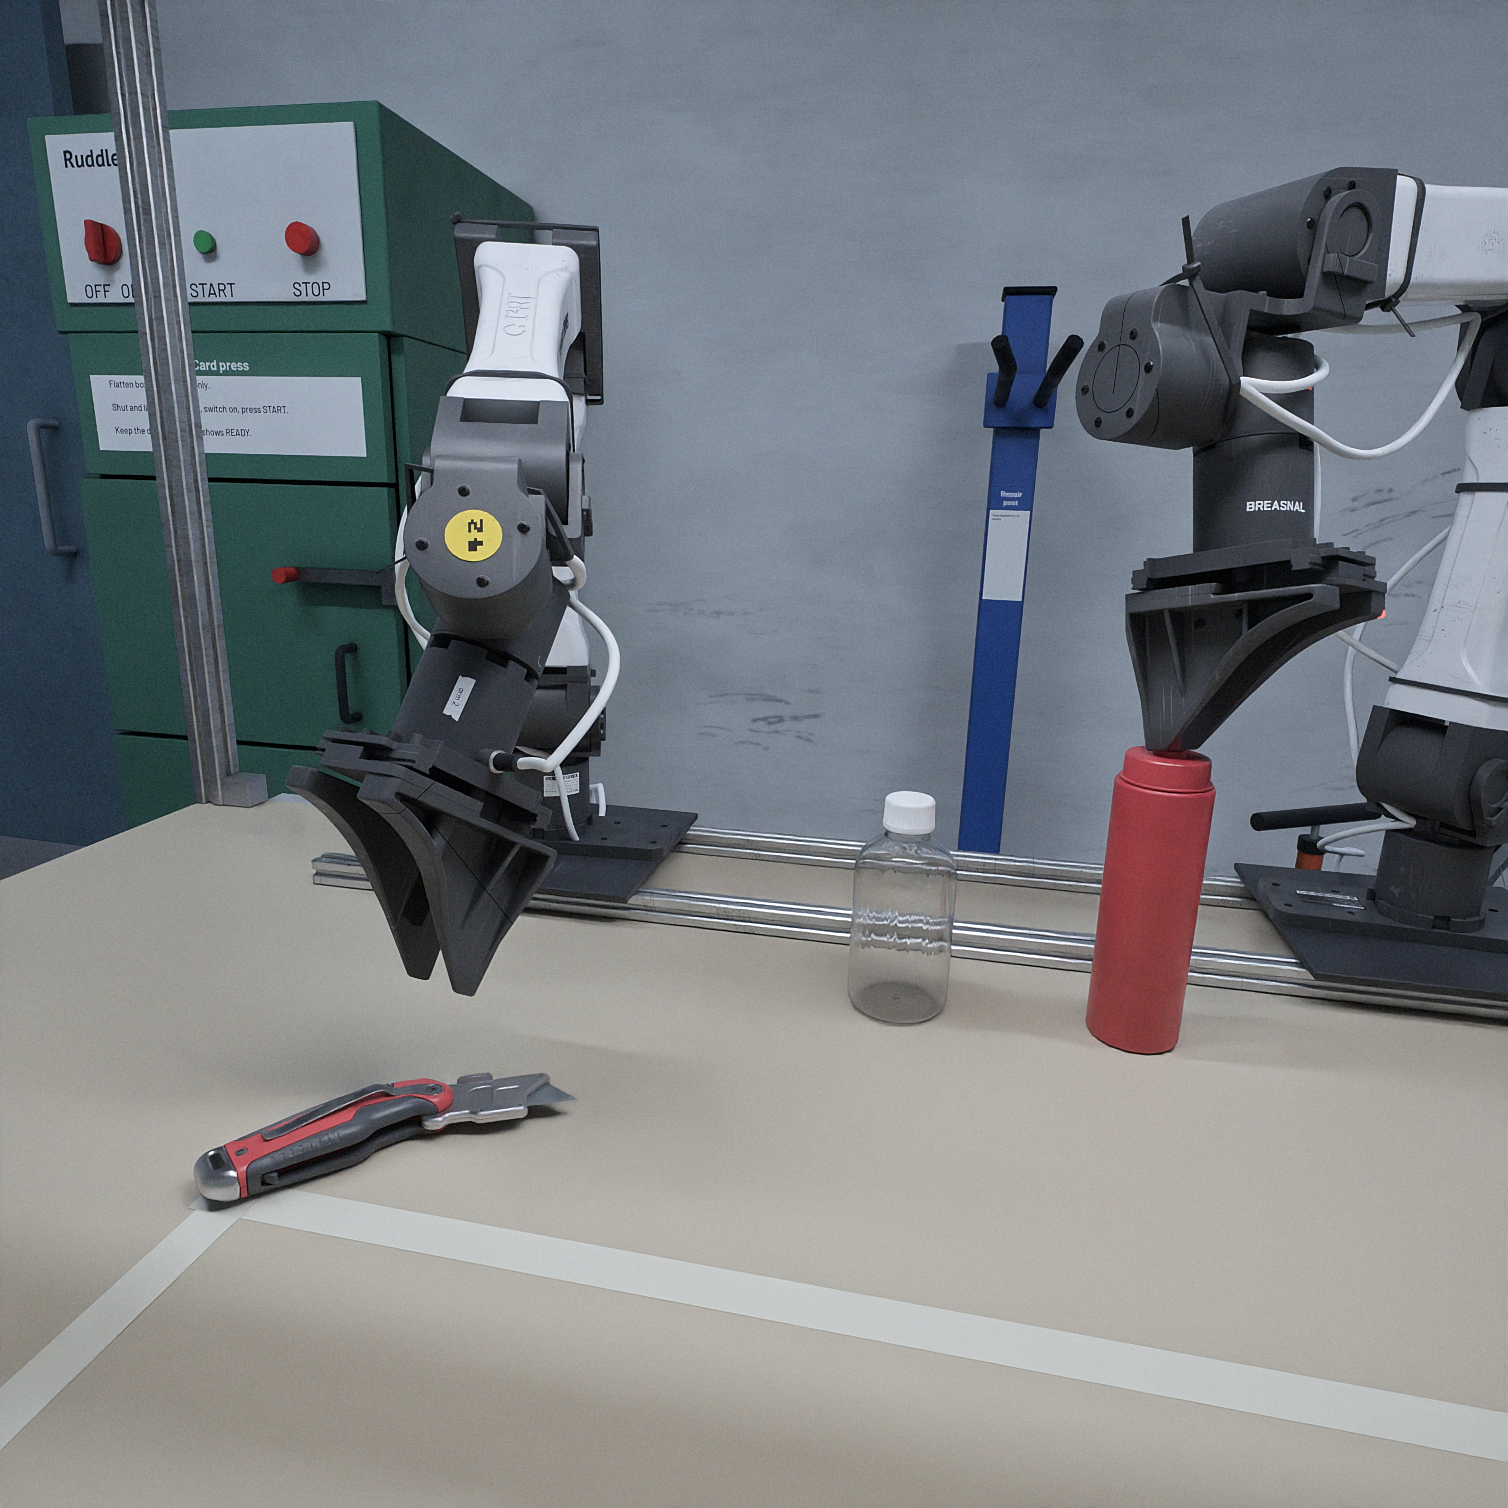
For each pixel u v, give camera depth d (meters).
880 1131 0.490
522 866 0.491
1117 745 1.998
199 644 0.908
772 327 1.933
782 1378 0.352
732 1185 0.449
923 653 2.031
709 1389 0.346
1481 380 0.615
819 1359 0.360
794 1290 0.390
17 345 1.976
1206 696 0.513
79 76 2.085
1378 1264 0.413
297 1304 0.377
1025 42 1.734
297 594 1.668
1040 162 1.774
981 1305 0.386
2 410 2.022
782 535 2.029
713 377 1.979
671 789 2.216
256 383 1.590
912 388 1.910
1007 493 1.762
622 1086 0.521
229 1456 0.318
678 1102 0.509
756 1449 0.325
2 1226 0.412
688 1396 0.344
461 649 0.466
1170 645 0.528
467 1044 0.556
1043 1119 0.504
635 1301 0.383
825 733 2.113
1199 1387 0.353
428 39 1.929
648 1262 0.402
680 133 1.881
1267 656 0.528
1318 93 1.669
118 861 0.804
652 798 2.231
